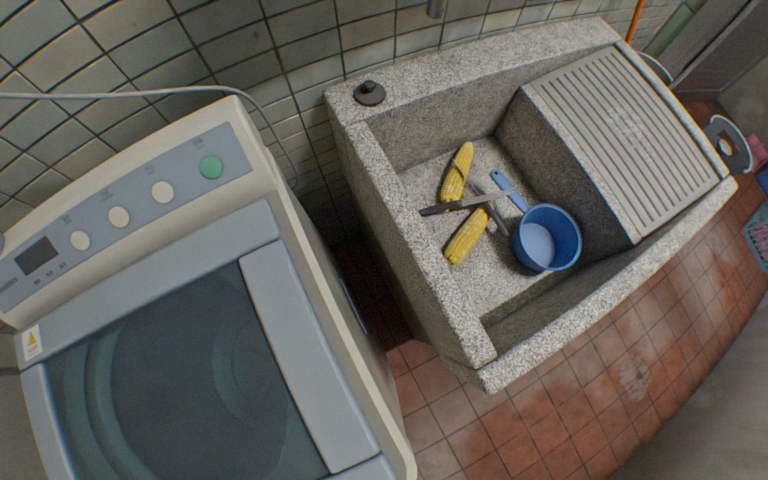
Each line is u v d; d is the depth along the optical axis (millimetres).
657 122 536
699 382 1114
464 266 657
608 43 575
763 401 727
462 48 528
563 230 641
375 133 525
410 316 909
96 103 299
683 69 1383
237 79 399
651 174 518
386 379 599
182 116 401
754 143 1567
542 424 1077
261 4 318
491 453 1043
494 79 533
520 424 1079
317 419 302
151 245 370
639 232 501
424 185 713
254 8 317
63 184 358
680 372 1134
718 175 486
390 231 482
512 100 639
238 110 345
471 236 632
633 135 539
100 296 329
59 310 319
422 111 529
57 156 316
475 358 365
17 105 225
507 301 636
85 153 345
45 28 189
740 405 813
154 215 350
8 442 402
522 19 545
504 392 1118
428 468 1023
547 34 559
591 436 1057
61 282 326
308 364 320
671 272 1287
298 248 386
